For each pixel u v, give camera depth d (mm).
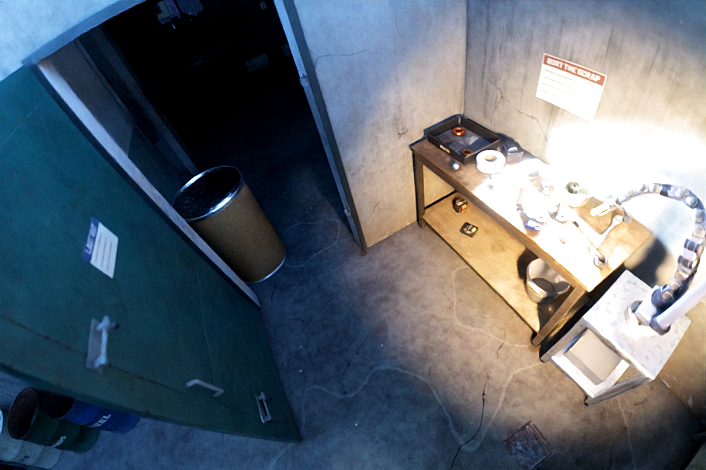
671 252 1161
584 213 1374
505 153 1693
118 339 804
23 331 520
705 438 1085
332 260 2617
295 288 2517
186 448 1861
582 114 1287
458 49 1716
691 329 1171
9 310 503
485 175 1682
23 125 746
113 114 2034
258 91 5547
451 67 1783
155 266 1220
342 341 2138
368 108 1719
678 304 839
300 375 2044
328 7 1264
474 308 2070
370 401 1842
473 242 2216
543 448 1453
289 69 4636
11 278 541
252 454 1772
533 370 1727
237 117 4990
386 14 1397
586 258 1231
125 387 738
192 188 2209
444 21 1553
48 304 618
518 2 1257
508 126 1774
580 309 1873
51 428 1666
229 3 6085
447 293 2189
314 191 3258
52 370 547
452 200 2522
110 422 1844
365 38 1436
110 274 909
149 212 1407
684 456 1155
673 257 1160
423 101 1863
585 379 1495
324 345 2147
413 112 1886
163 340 1018
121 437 1978
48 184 786
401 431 1695
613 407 1469
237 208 2096
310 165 3582
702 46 670
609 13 923
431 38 1591
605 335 1153
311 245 2779
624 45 945
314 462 1680
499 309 2022
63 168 887
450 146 1866
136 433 1982
